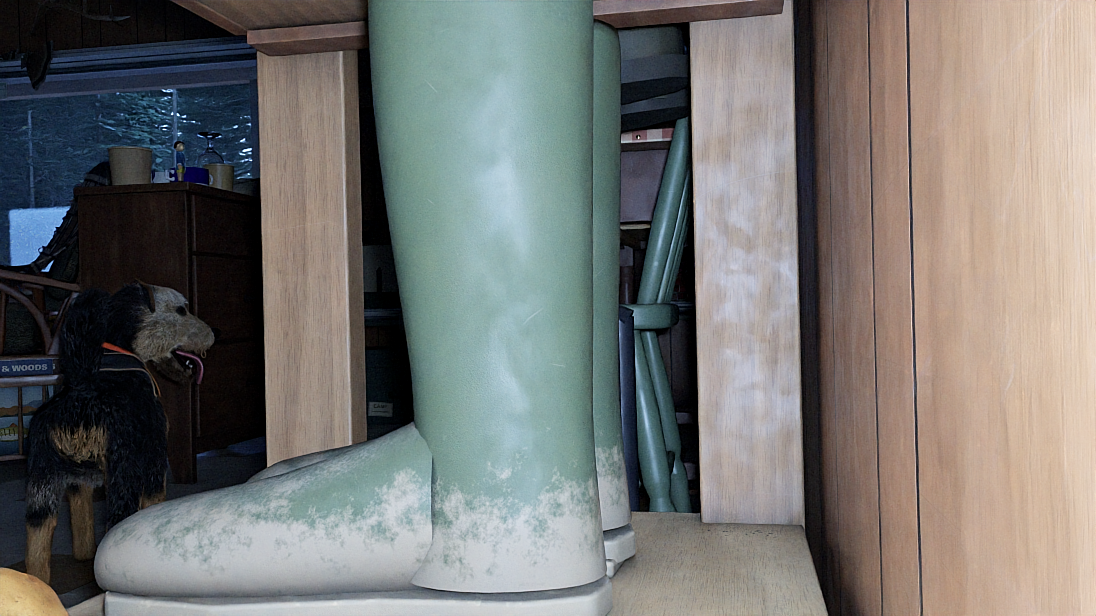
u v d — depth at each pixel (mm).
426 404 527
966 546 274
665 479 1219
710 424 787
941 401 303
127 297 1716
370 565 520
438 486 519
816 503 839
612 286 655
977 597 263
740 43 780
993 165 235
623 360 1095
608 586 539
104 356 1672
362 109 4456
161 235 2513
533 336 511
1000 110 228
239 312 2723
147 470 1659
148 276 2521
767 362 777
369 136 4450
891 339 399
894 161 382
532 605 509
